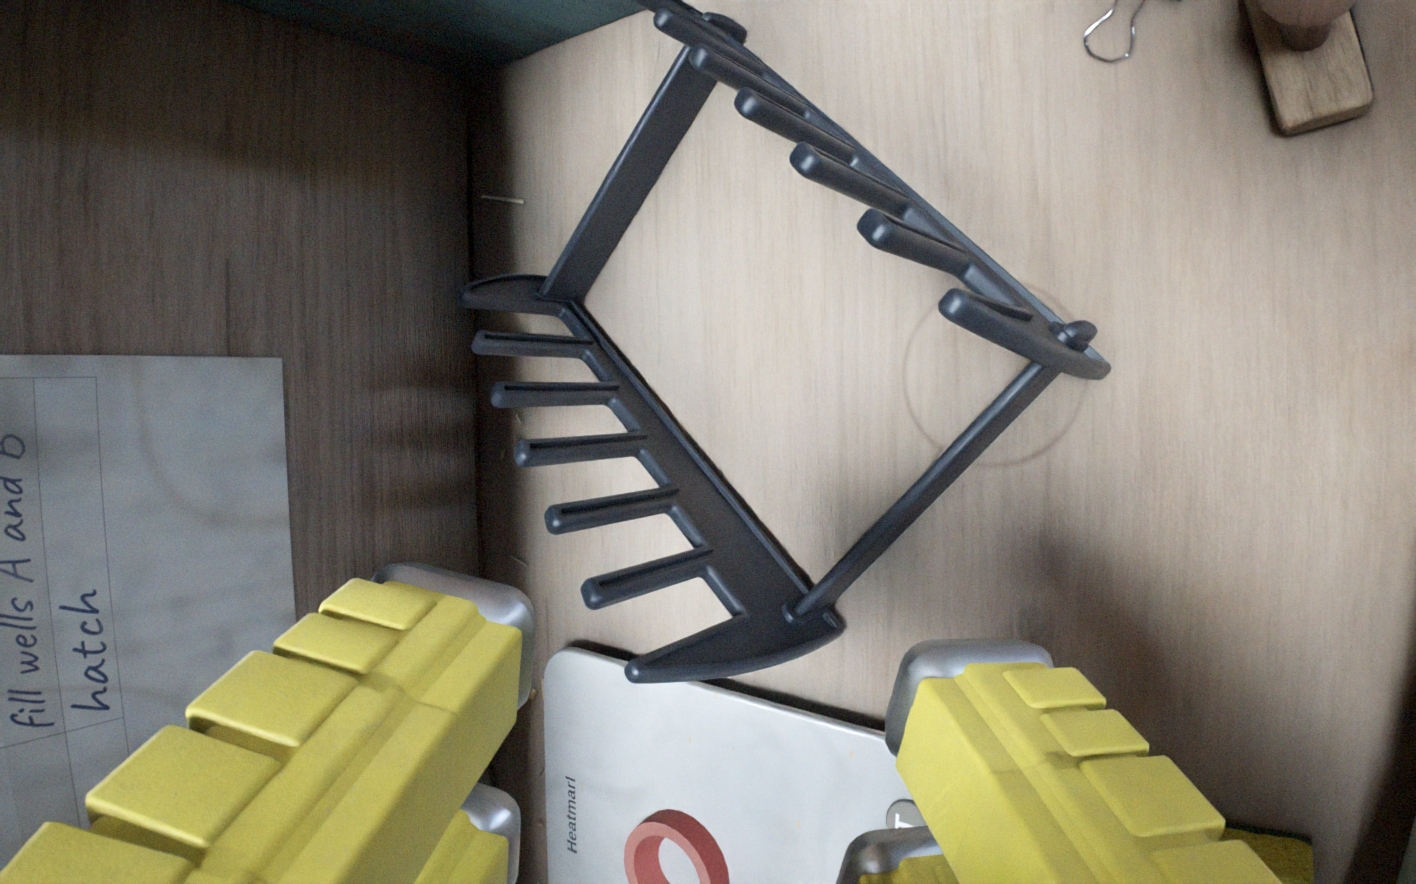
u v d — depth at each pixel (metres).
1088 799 0.072
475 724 0.077
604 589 0.257
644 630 0.389
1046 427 0.276
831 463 0.325
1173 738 0.257
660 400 0.374
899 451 0.308
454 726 0.072
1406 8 0.204
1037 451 0.279
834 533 0.326
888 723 0.095
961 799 0.079
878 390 0.311
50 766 0.280
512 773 0.453
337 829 0.058
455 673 0.077
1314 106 0.209
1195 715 0.253
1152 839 0.068
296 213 0.364
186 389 0.325
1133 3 0.250
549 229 0.409
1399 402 0.216
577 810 0.398
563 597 0.420
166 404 0.318
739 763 0.338
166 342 0.319
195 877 0.051
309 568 0.374
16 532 0.273
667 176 0.364
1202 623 0.251
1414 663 0.216
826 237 0.320
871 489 0.316
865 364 0.314
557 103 0.401
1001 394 0.259
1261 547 0.240
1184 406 0.251
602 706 0.383
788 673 0.343
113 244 0.300
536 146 0.411
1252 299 0.237
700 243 0.356
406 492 0.417
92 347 0.296
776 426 0.339
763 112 0.222
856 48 0.307
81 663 0.291
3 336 0.270
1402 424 0.216
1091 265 0.264
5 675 0.269
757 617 0.294
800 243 0.327
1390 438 0.218
